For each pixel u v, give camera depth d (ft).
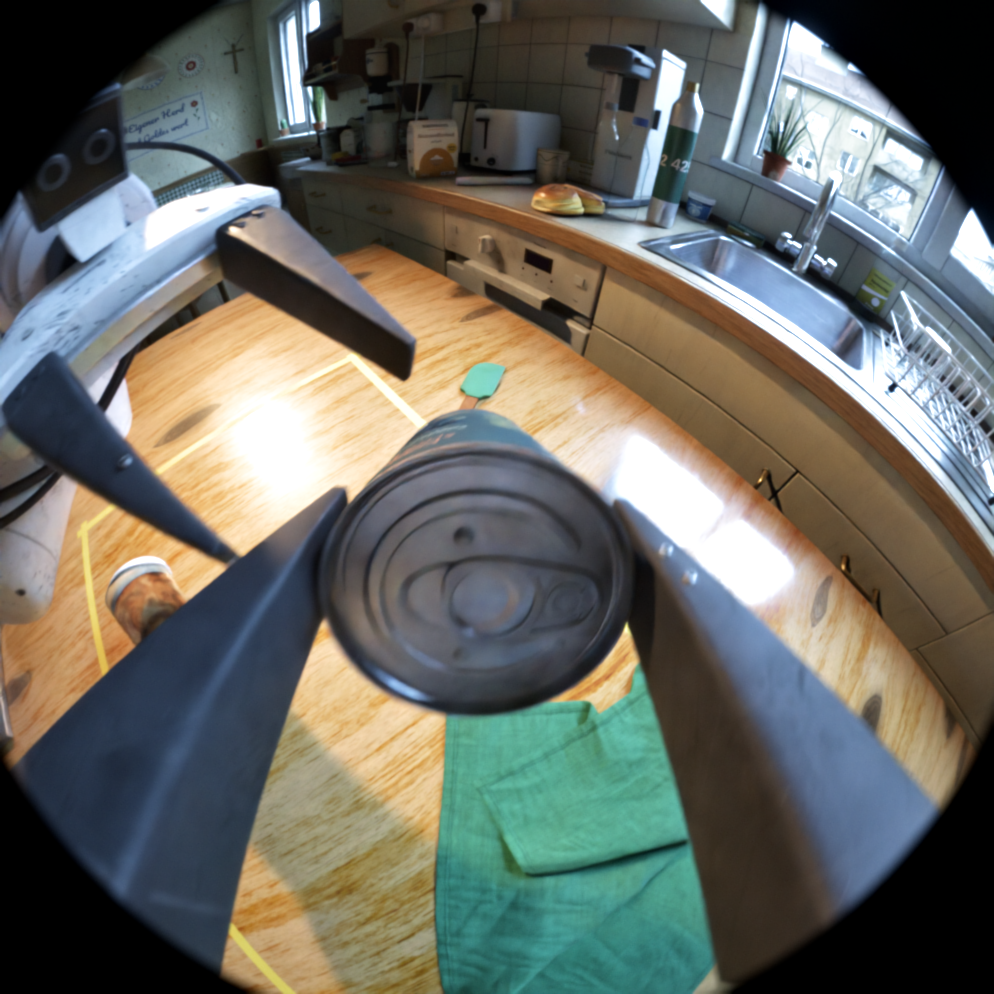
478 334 1.990
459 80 2.841
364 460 1.471
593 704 1.003
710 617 0.180
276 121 6.436
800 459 1.551
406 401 1.667
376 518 0.237
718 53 1.336
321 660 1.036
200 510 1.298
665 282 1.579
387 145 4.696
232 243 0.342
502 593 0.260
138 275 0.288
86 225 0.214
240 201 0.356
